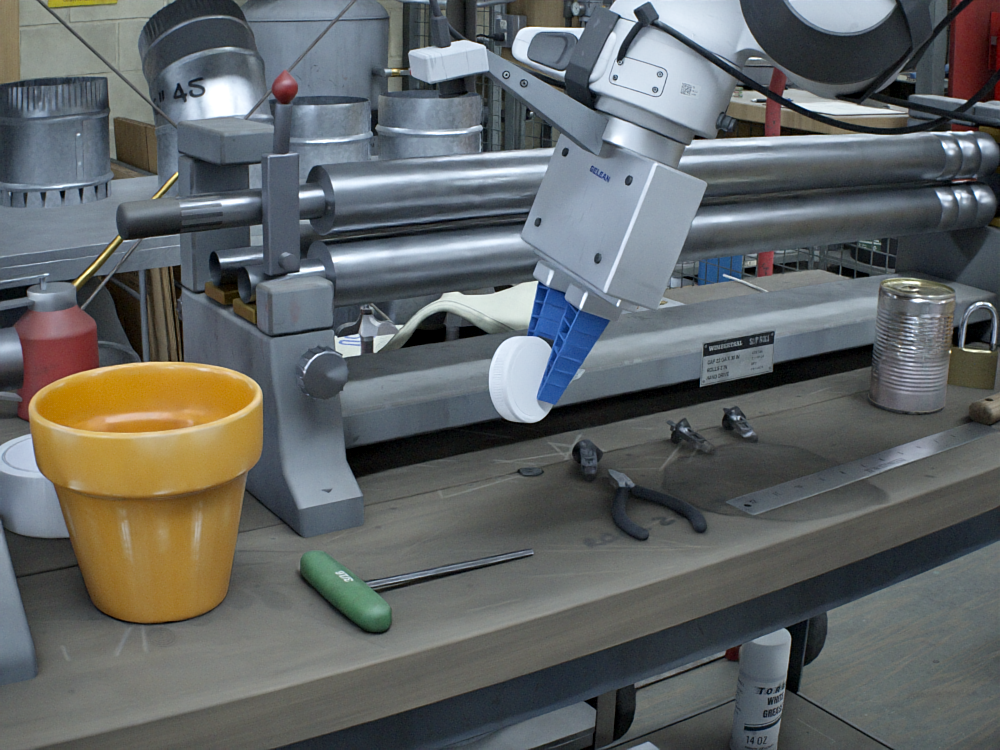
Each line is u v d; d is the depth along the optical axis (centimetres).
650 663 88.4
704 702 222.4
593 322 77.8
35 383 108.4
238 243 100.8
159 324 356.5
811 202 118.9
